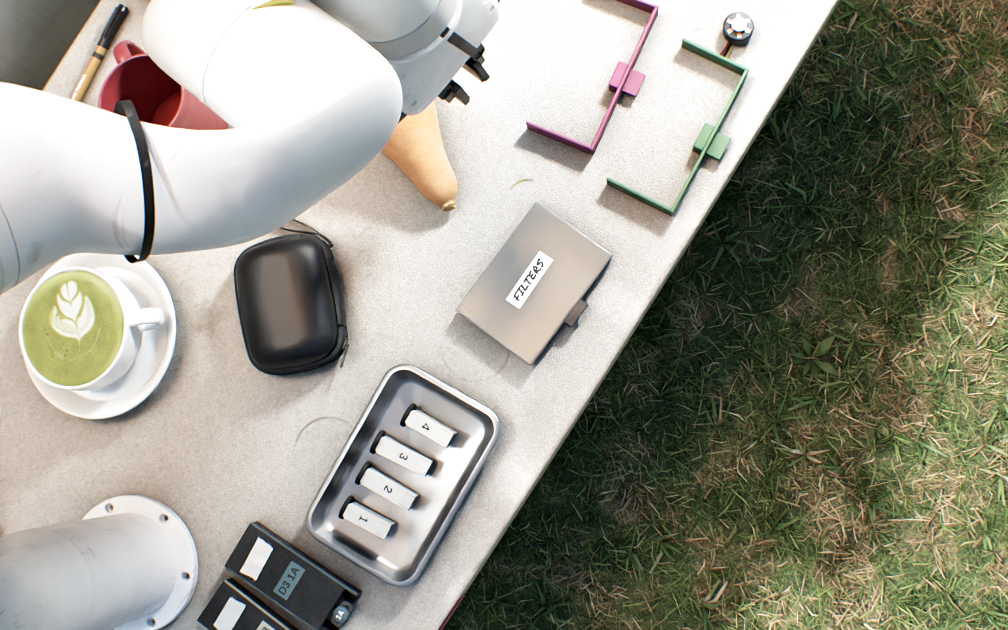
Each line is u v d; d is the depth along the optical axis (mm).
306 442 875
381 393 850
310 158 449
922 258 1533
